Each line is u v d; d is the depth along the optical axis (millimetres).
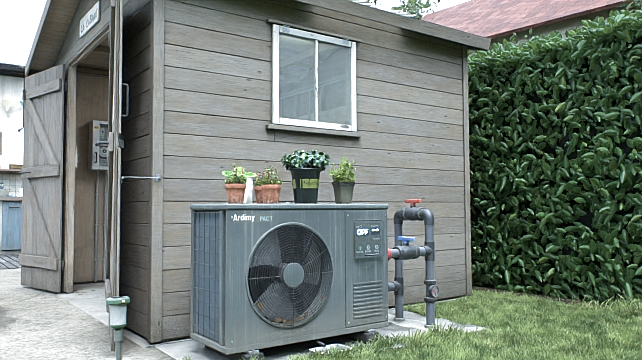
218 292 2487
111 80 3009
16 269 6566
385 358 2545
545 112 4569
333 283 2747
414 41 4086
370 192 3770
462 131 4360
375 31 3862
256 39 3301
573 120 4267
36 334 3139
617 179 4084
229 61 3185
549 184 4524
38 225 4799
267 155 3306
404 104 3997
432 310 3203
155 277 2867
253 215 2499
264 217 2532
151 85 2927
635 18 3910
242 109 3220
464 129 4357
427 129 4127
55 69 4736
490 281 4898
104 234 5317
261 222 2522
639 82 3949
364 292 2858
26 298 4415
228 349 2400
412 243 3984
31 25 9544
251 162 3240
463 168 4347
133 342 2939
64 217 4654
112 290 2678
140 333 3012
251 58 3273
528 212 4535
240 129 3208
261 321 2501
